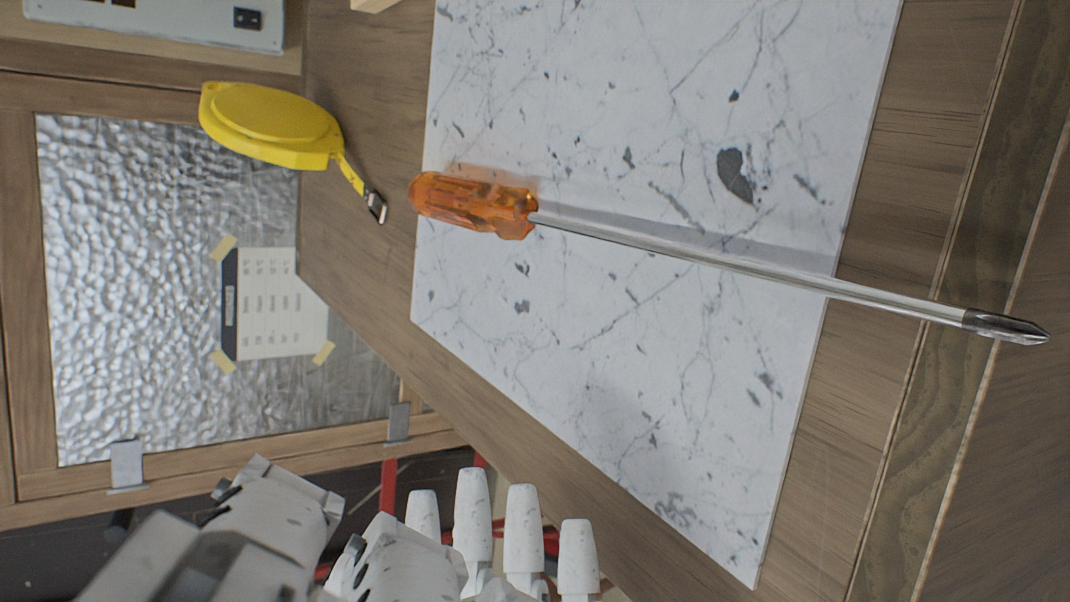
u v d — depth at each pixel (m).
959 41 0.187
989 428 0.196
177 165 1.033
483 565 0.252
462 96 0.404
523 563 0.241
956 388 0.192
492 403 0.400
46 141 0.938
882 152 0.205
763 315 0.240
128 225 1.021
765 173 0.236
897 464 0.207
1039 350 0.199
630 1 0.285
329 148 0.541
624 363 0.300
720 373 0.257
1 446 1.010
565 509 0.346
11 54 0.888
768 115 0.234
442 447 1.453
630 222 0.292
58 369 1.026
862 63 0.206
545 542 1.948
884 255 0.207
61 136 0.946
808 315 0.225
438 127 0.430
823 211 0.219
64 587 1.887
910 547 0.205
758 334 0.242
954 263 0.191
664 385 0.281
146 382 1.099
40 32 0.896
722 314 0.254
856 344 0.215
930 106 0.194
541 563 0.244
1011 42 0.177
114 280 1.032
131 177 1.005
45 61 0.909
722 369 0.256
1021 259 0.177
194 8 0.911
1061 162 0.171
